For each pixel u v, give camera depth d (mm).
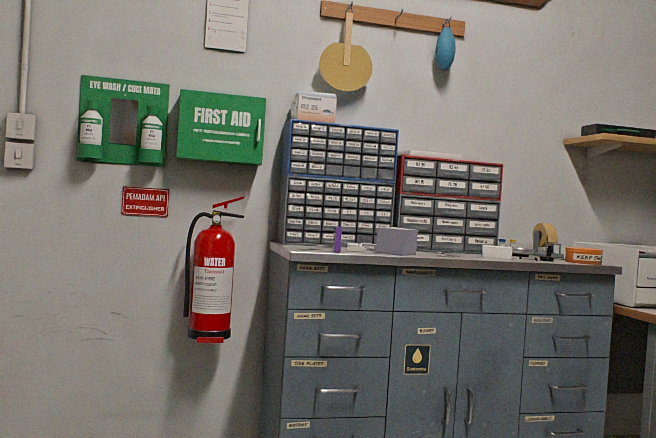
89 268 2122
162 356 2193
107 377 2150
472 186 2267
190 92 2077
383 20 2335
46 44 2064
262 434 2199
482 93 2465
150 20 2143
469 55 2445
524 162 2523
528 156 2526
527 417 2077
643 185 2669
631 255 2166
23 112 2035
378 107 2360
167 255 2185
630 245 2515
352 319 1912
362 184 2290
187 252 2093
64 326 2109
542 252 2403
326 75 2238
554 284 2085
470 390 1992
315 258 1851
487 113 2474
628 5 2619
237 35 2207
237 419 2268
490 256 2117
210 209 2217
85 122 2028
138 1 2131
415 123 2399
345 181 2167
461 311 2003
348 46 2252
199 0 2182
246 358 2268
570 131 2571
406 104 2387
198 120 2086
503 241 2435
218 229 2104
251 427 2282
